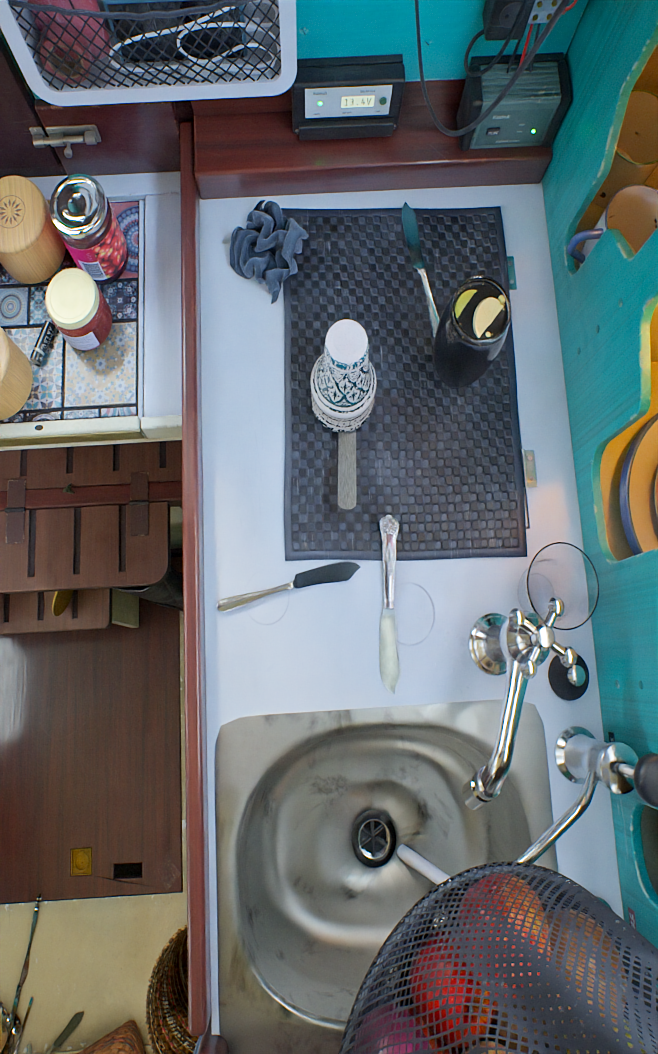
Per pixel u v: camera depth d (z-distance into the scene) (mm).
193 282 782
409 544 762
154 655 1607
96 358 838
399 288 815
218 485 775
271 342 806
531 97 736
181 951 1492
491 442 782
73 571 1088
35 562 1089
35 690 1591
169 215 872
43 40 659
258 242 795
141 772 1561
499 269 815
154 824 1542
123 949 1496
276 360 802
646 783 553
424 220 831
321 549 760
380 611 752
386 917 833
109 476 1115
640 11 597
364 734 846
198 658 710
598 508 731
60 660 1603
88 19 624
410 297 814
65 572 1087
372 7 686
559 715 734
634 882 671
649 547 717
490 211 834
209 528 767
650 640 622
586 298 729
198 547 731
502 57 748
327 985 752
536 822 714
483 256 822
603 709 727
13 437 807
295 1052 675
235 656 742
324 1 676
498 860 807
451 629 749
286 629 748
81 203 756
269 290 801
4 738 1571
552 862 707
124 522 1105
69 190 758
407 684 739
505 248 819
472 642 741
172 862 1528
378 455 779
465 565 762
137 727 1579
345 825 852
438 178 825
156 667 1603
